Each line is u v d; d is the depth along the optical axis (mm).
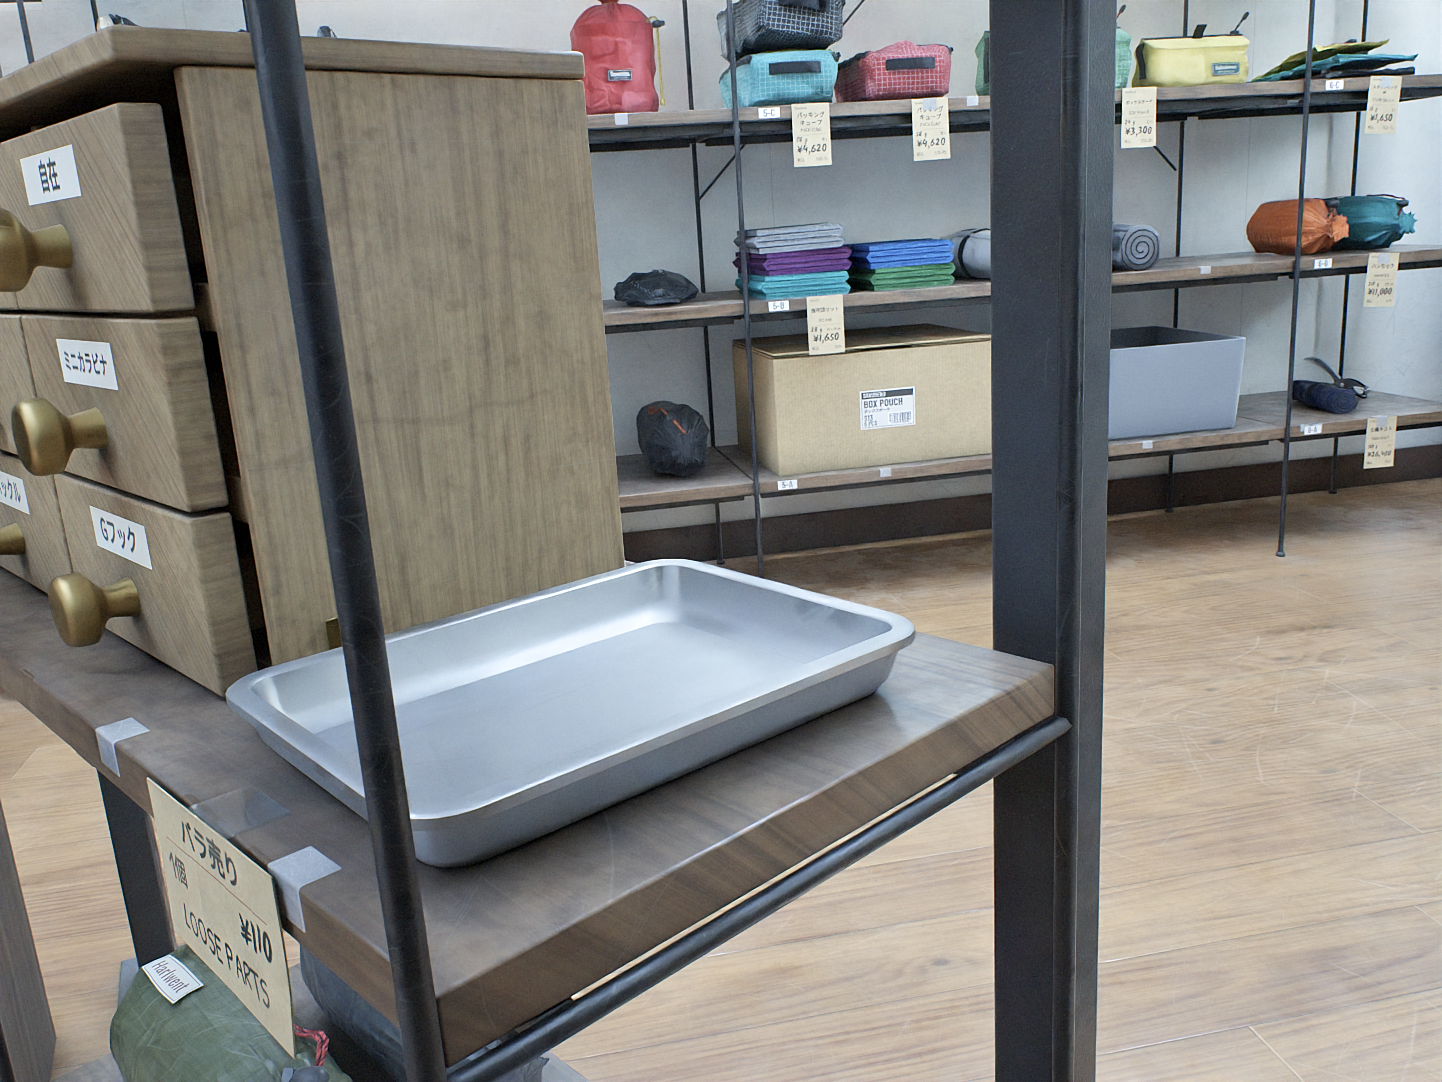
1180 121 2180
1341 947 987
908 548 2230
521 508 468
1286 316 2353
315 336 201
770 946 1039
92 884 1216
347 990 683
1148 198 2240
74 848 1293
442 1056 240
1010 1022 469
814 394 1845
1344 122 2280
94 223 393
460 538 451
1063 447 376
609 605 447
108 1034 978
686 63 1991
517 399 460
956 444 1914
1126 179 2223
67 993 1037
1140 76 1902
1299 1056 867
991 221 398
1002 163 390
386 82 405
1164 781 1285
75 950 1101
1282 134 2261
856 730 354
